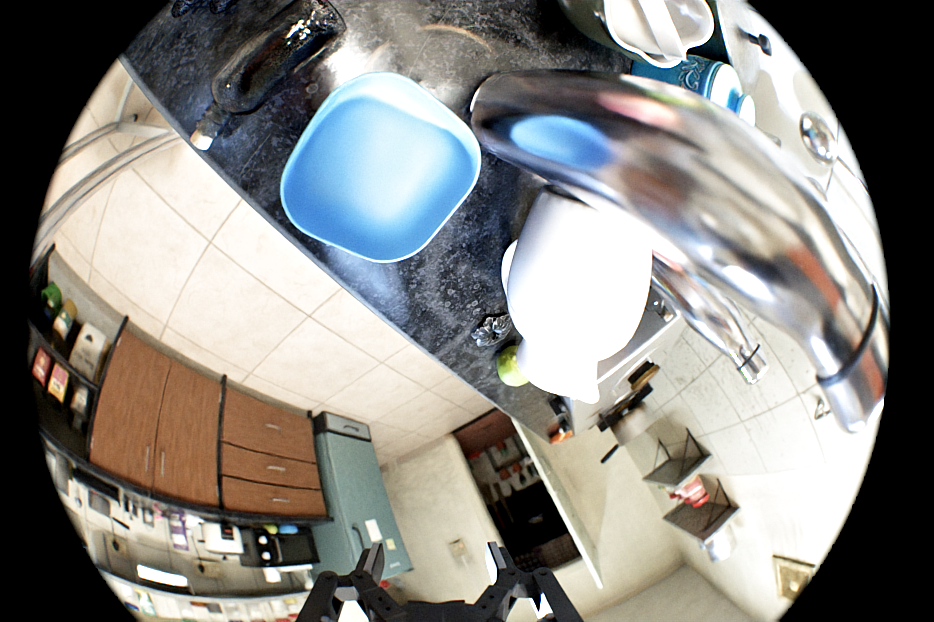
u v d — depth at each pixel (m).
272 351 1.235
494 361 0.412
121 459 0.314
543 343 0.166
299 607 0.868
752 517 0.361
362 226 0.169
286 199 0.111
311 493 1.270
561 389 0.199
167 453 0.580
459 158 0.150
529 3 0.083
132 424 0.453
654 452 1.393
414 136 0.143
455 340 0.333
